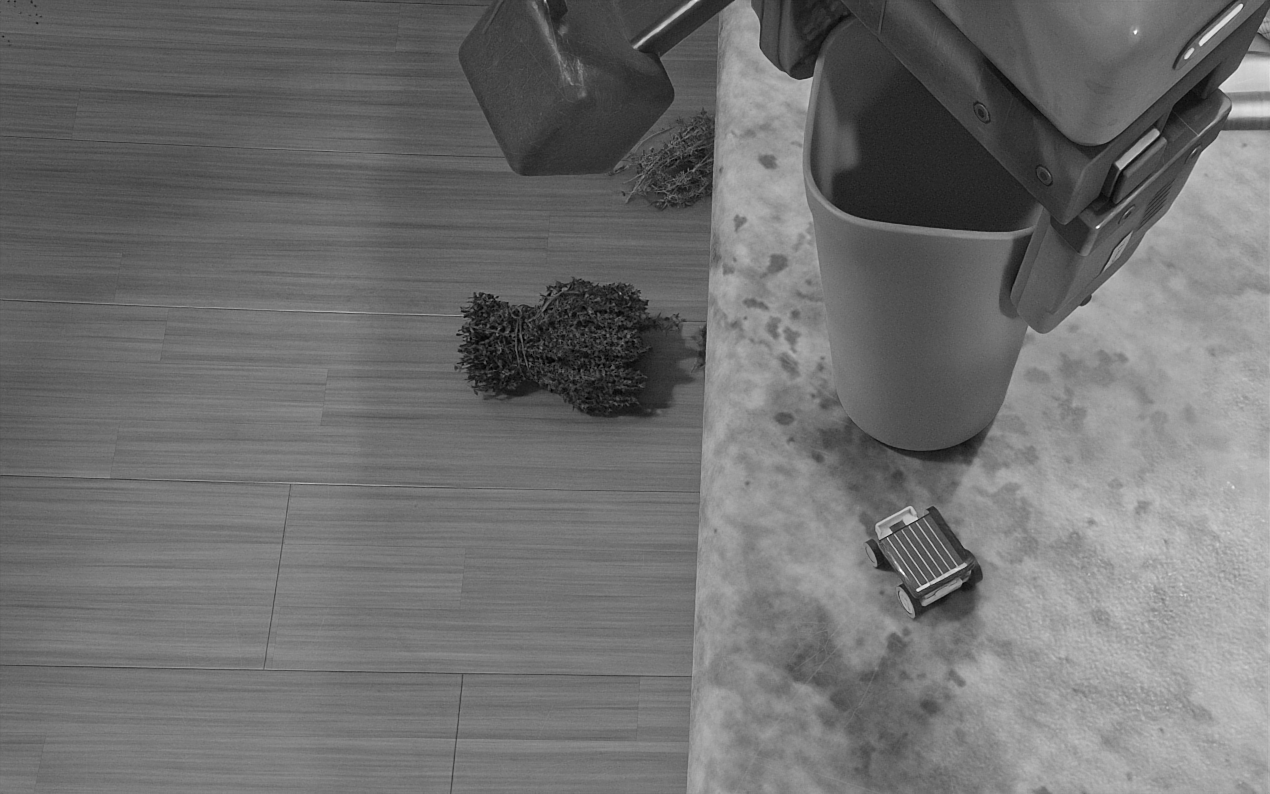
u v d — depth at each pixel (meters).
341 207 1.631
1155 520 0.450
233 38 1.706
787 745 0.425
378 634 1.458
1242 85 0.503
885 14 0.325
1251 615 0.439
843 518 0.451
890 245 0.368
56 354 1.565
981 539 0.448
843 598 0.441
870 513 0.451
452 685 1.440
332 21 1.715
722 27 0.522
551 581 1.479
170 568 1.482
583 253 1.612
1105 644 0.436
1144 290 0.478
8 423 1.537
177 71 1.689
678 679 1.442
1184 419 0.462
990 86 0.315
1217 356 0.470
